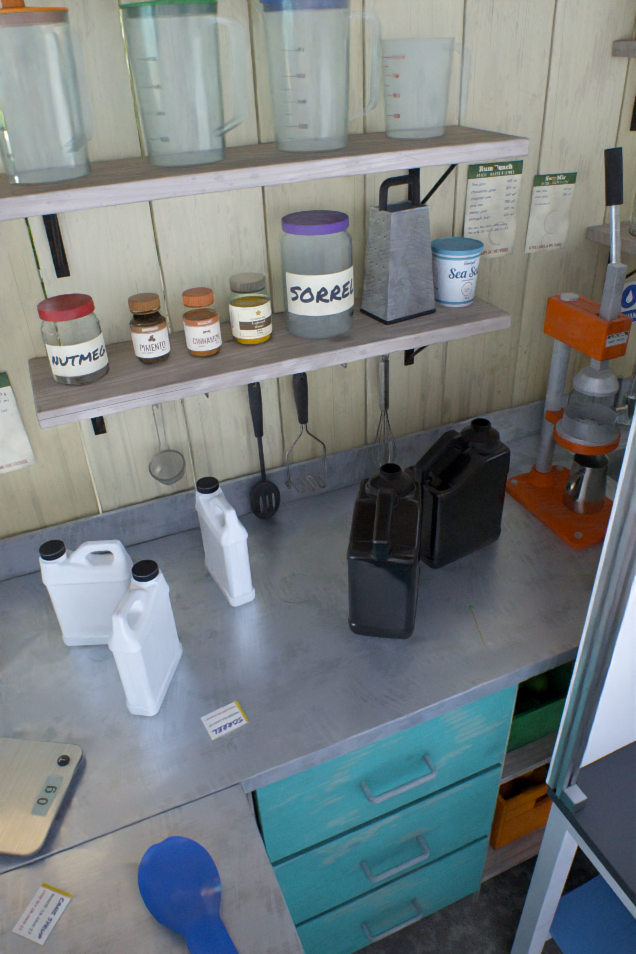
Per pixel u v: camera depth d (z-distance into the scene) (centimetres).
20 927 81.3
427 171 131.0
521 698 156.2
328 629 121.4
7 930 81.1
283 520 148.6
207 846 89.4
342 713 106.4
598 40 131.1
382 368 141.3
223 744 102.5
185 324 113.1
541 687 149.3
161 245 118.4
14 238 108.9
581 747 106.2
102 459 133.9
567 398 173.2
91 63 101.3
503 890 167.1
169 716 107.1
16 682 113.7
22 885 85.7
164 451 132.3
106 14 98.9
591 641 94.7
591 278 160.0
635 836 106.4
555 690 151.9
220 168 96.2
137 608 102.4
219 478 146.6
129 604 98.9
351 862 126.1
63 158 106.1
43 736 104.7
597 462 144.2
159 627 106.9
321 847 119.2
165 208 115.6
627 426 174.0
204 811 93.6
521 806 157.3
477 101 128.0
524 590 127.6
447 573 132.4
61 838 90.9
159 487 142.1
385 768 114.4
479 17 120.3
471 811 135.1
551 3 124.1
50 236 109.8
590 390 128.1
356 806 116.8
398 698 108.3
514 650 115.5
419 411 159.3
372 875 125.6
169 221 116.9
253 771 98.5
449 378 158.1
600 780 114.9
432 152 105.4
